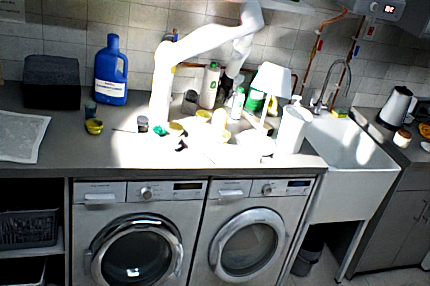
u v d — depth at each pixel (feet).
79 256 5.290
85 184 4.715
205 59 6.624
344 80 7.891
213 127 5.893
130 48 6.098
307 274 8.165
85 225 5.052
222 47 6.616
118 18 5.807
